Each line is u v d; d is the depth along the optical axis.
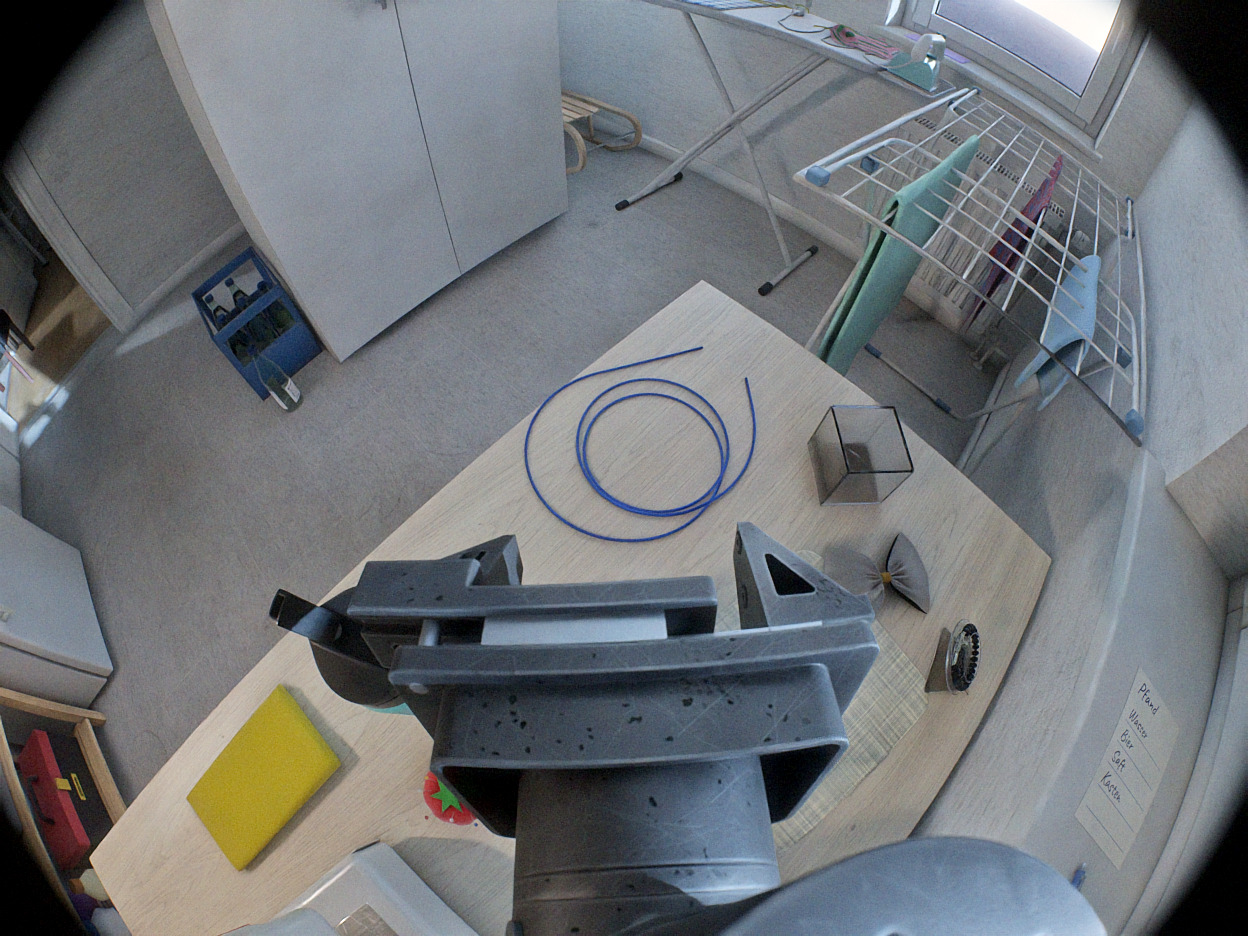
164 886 0.302
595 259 1.745
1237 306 0.269
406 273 1.441
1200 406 0.320
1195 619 0.281
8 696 0.582
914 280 1.533
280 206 0.964
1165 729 0.240
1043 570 0.494
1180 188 0.496
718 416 0.570
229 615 1.169
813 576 0.147
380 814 0.385
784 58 1.347
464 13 0.910
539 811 0.088
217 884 0.322
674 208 1.897
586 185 1.964
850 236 1.743
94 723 0.923
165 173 1.377
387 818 0.384
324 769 0.384
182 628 1.138
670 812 0.081
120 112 0.986
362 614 0.113
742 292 1.688
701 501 0.529
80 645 0.914
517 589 0.116
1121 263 0.777
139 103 1.036
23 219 1.831
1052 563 0.524
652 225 1.841
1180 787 0.212
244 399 1.484
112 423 1.450
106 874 0.282
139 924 0.262
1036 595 0.481
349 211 1.135
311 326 1.508
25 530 0.879
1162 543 0.318
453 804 0.360
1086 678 0.283
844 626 0.102
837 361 0.886
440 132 1.163
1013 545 0.509
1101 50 0.628
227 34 0.543
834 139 1.479
